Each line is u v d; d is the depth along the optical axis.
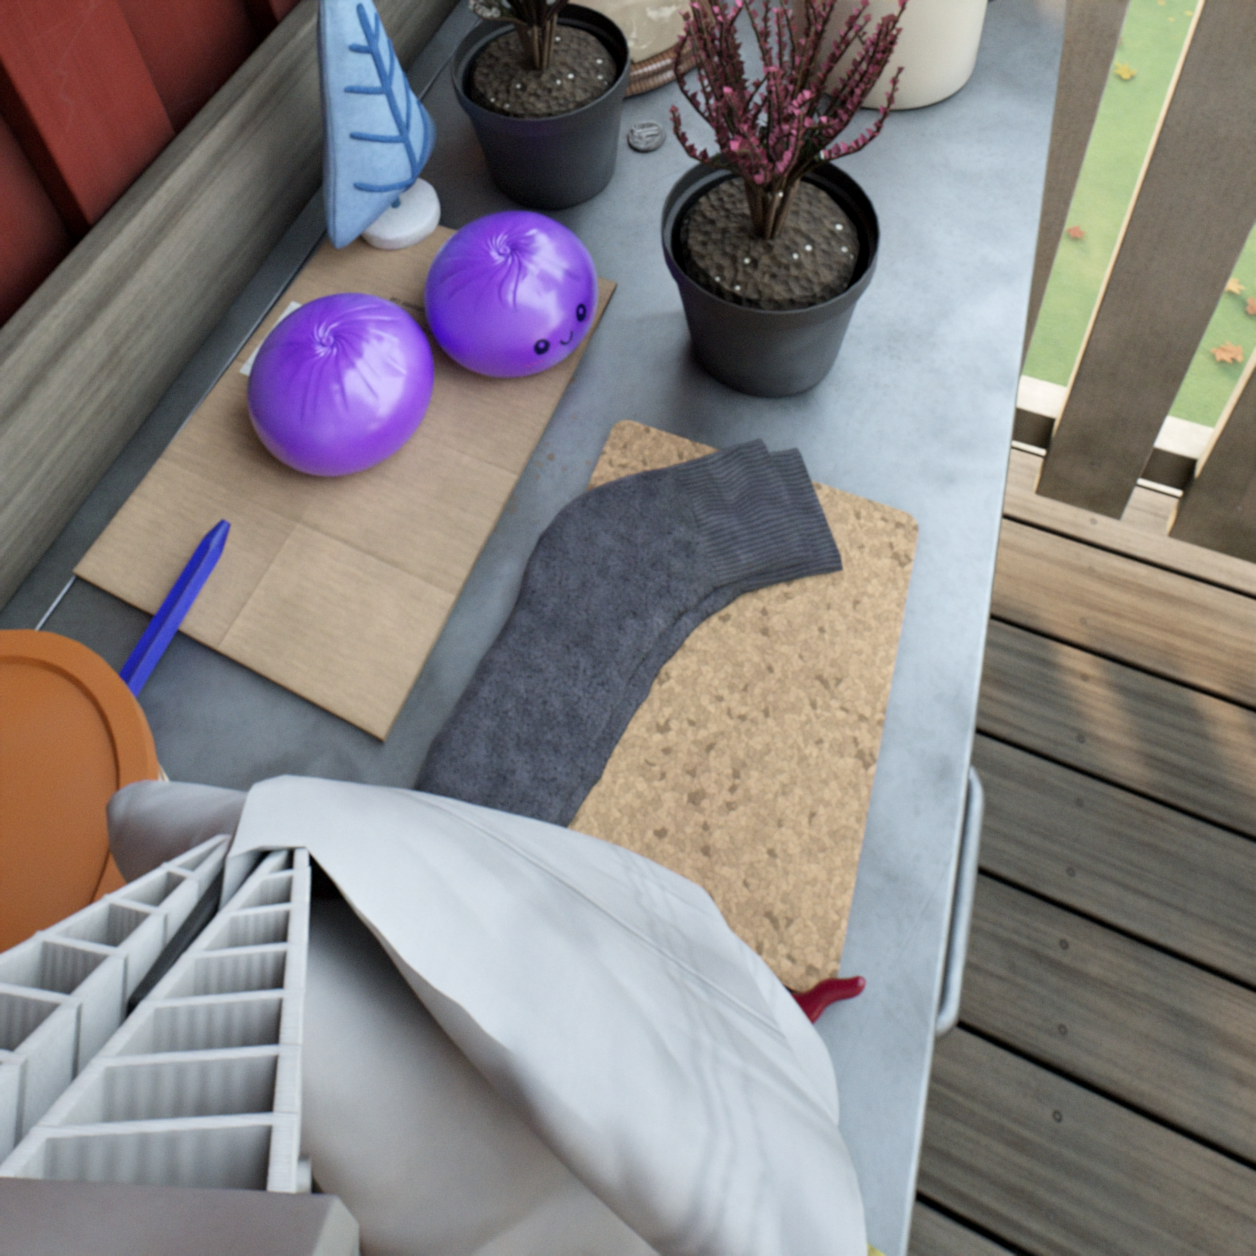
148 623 0.523
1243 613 1.270
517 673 0.473
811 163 0.592
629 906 0.200
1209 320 1.062
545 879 0.179
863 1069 0.385
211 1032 0.101
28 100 0.524
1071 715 1.209
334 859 0.139
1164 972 1.042
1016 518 1.378
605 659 0.474
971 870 0.489
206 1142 0.084
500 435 0.576
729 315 0.526
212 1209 0.070
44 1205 0.070
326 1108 0.139
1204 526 1.250
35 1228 0.069
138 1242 0.068
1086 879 1.100
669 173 0.710
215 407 0.604
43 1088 0.095
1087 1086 1.000
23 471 0.531
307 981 0.139
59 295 0.538
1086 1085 0.999
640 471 0.554
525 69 0.668
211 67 0.678
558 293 0.580
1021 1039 1.016
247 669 0.504
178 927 0.122
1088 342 1.144
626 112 0.756
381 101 0.611
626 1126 0.137
